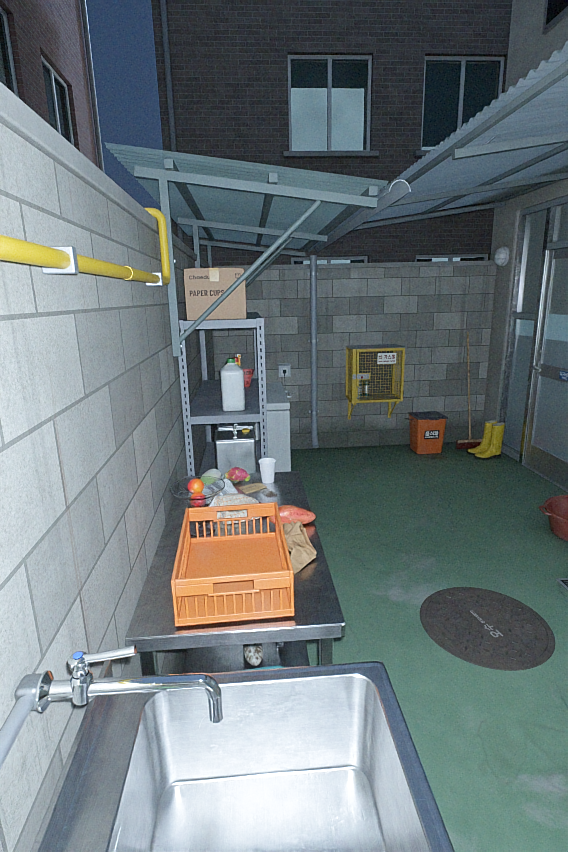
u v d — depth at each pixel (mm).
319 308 5450
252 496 2287
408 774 937
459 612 2801
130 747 1008
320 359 5602
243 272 2610
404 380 5744
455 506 4194
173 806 1158
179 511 2144
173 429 2424
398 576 3176
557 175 3848
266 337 5490
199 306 2635
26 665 803
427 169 2852
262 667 1989
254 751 1212
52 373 960
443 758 1928
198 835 1094
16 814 751
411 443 5741
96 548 1180
